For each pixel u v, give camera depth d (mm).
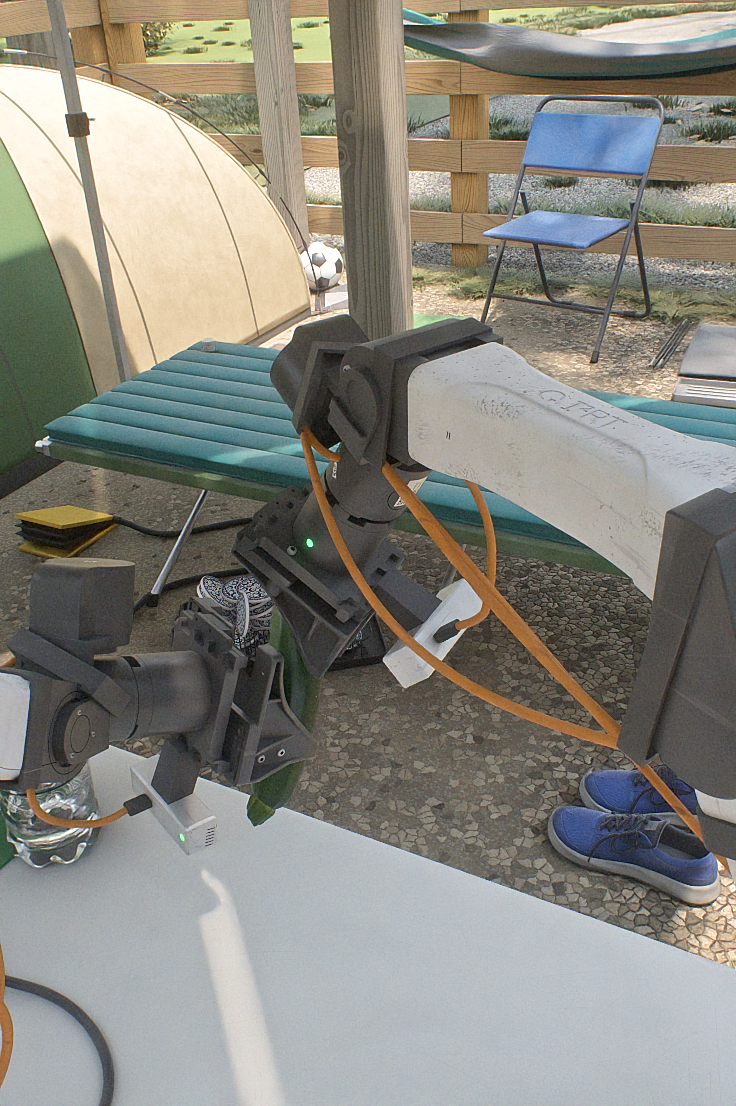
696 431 2153
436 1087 665
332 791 1949
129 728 670
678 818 1809
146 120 3746
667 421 2194
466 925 773
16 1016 728
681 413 2235
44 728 563
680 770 436
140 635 2431
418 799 1919
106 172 3508
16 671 557
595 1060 675
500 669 2245
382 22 2475
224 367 2638
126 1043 705
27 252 3172
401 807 1903
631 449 443
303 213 5106
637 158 3726
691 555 387
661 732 438
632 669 2223
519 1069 672
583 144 3847
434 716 2120
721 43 3755
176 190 3750
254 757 711
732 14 17613
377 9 2447
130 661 693
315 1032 704
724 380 3597
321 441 648
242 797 904
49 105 3467
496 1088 662
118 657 683
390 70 2555
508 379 507
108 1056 690
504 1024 701
